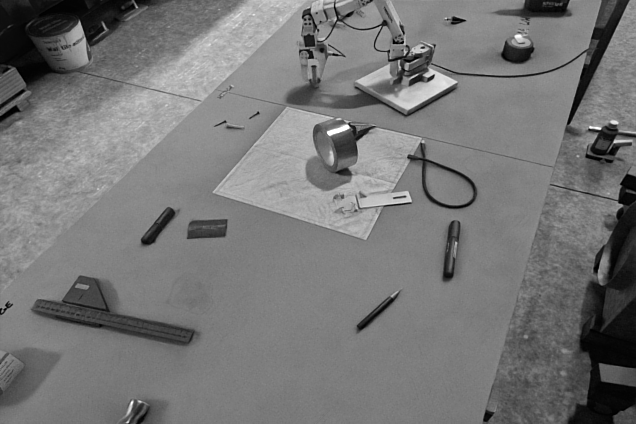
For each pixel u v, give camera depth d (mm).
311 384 740
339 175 1023
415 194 983
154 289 859
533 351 1611
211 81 2672
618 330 1483
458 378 738
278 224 945
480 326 792
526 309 1711
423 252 890
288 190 1001
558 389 1528
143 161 1074
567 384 1537
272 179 1023
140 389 744
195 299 843
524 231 913
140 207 986
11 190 2182
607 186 2072
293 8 3169
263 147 1088
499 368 1578
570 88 1190
